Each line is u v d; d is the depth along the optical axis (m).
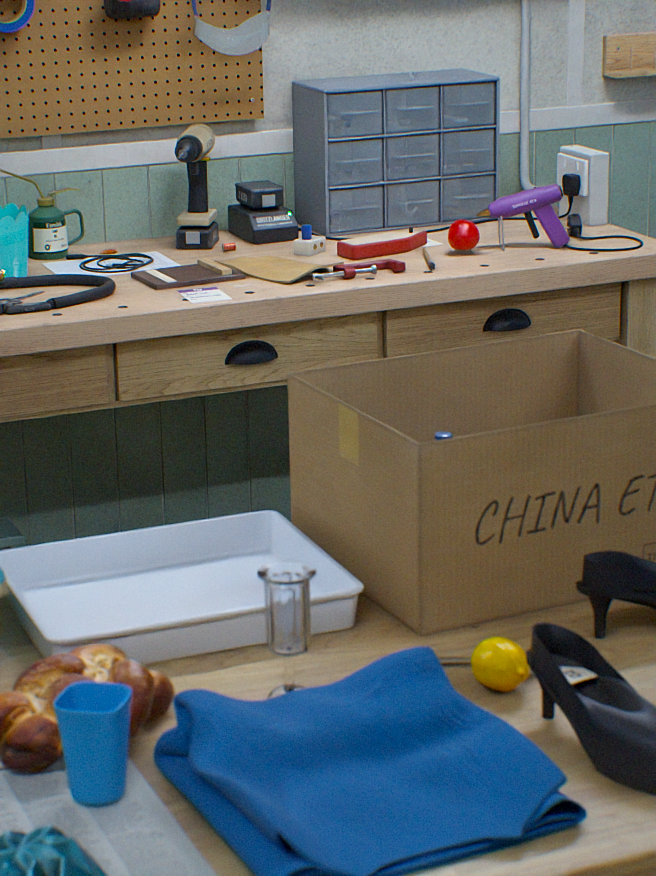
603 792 1.808
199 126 3.954
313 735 1.822
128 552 2.354
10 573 2.303
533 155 4.378
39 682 1.920
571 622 2.190
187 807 1.795
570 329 3.874
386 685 1.884
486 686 2.033
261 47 4.037
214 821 1.739
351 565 2.291
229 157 4.094
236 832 1.706
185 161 3.834
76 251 3.955
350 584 2.193
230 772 1.761
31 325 3.378
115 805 1.800
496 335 3.811
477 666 2.008
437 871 1.678
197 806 1.772
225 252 3.919
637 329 3.923
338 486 2.291
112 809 1.793
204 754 1.774
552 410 2.561
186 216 3.942
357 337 3.693
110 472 4.181
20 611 2.189
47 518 4.153
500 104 4.316
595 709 1.845
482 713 1.869
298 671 2.078
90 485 4.171
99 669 1.956
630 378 2.456
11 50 3.836
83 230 3.941
